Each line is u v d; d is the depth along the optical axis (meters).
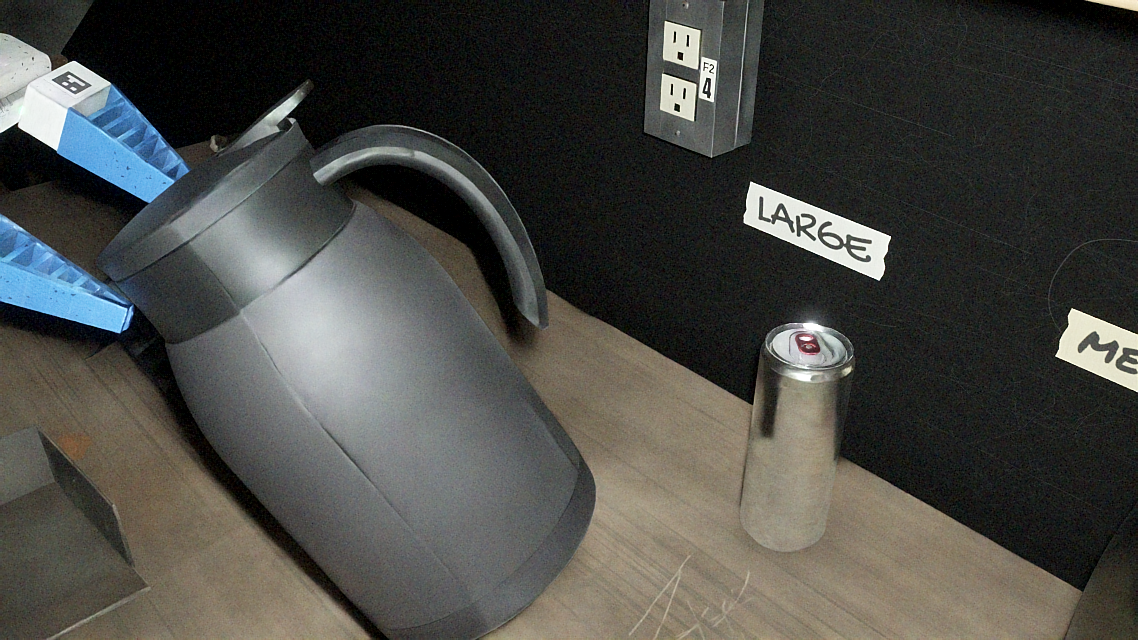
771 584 0.648
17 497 0.706
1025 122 0.611
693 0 0.716
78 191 1.175
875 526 0.695
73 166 1.739
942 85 0.644
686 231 0.867
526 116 0.980
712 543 0.680
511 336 0.905
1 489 0.697
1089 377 0.633
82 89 0.481
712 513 0.706
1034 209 0.625
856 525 0.695
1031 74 0.598
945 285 0.692
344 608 0.627
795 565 0.662
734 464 0.752
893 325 0.736
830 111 0.716
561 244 1.006
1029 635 0.610
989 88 0.621
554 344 0.894
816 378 0.597
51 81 0.474
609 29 0.856
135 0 1.673
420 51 1.081
